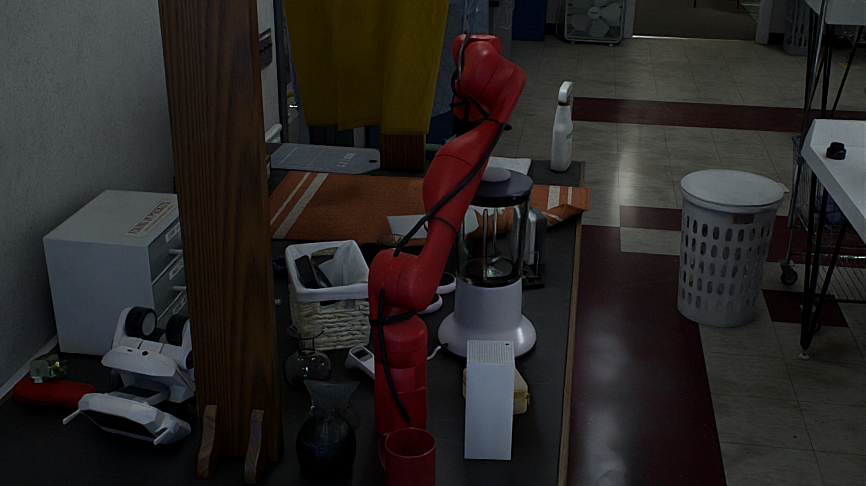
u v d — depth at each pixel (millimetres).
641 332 4046
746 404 3567
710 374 3753
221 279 1567
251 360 1617
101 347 1993
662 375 3742
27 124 1928
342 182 2937
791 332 4061
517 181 1942
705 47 8868
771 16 8940
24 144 1922
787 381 3713
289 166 3059
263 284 1560
